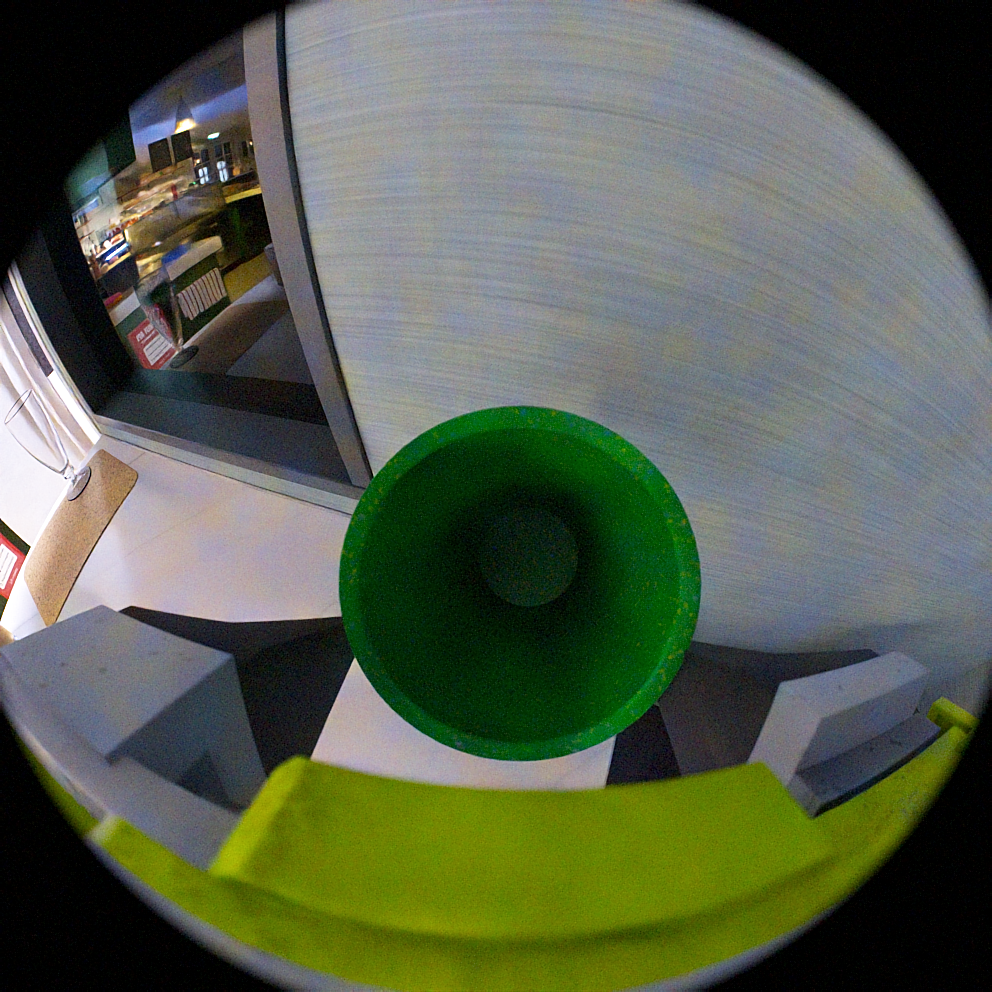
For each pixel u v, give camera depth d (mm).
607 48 63
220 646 50
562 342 178
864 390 132
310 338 207
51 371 652
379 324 194
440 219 140
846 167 61
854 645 352
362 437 280
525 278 156
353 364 223
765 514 227
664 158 95
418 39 69
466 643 127
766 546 252
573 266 145
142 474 416
